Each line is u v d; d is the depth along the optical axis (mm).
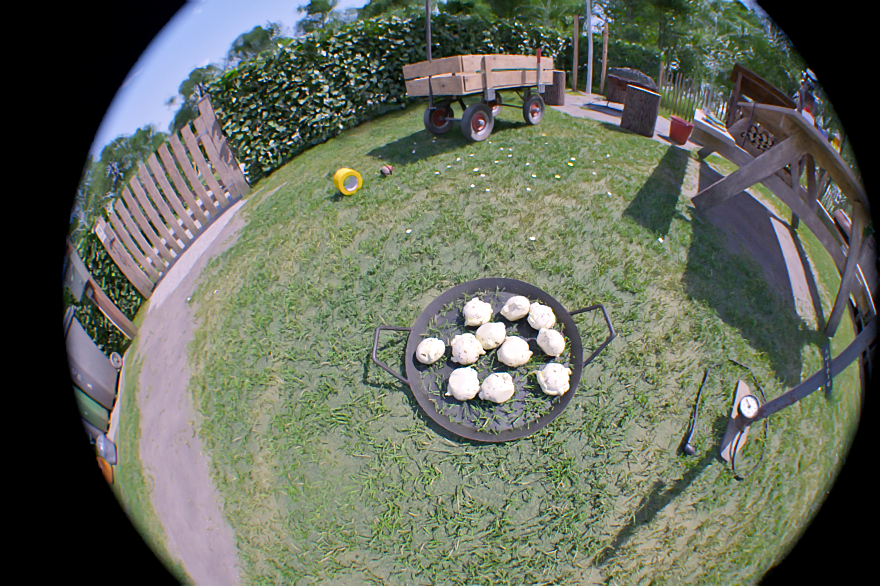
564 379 453
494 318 603
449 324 589
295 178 1488
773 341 403
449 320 611
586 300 593
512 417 458
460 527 327
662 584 137
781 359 351
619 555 232
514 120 1647
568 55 3467
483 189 970
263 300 717
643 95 1268
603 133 1474
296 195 1250
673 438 366
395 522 327
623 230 749
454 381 472
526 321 590
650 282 626
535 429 415
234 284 806
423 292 661
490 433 435
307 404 480
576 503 325
